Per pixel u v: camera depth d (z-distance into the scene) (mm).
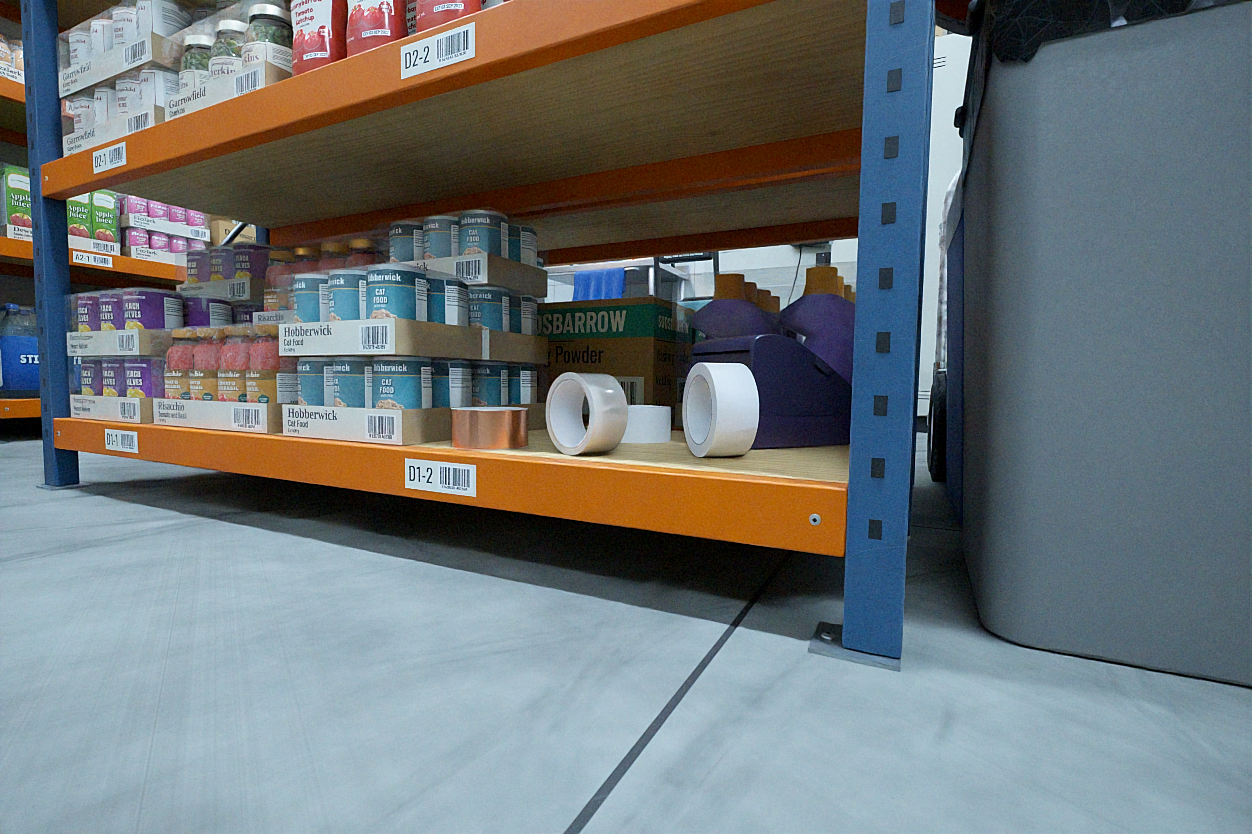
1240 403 430
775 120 848
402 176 1103
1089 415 471
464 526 902
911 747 366
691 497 549
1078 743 372
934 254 2711
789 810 311
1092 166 456
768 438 753
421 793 320
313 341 807
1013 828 300
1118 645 476
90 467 1427
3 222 1922
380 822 298
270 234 1506
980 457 558
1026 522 498
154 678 437
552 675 450
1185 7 423
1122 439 463
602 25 565
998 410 509
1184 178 433
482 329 904
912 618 569
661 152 971
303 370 828
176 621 539
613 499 587
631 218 1366
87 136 1058
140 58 970
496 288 910
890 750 363
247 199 1259
